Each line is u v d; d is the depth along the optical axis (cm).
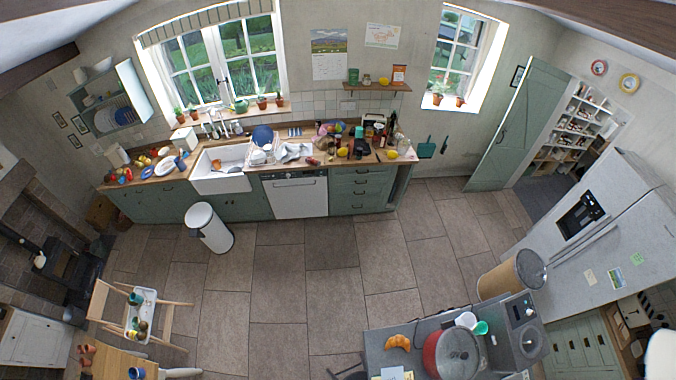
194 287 187.8
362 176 188.4
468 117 208.4
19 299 69.3
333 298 186.5
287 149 176.6
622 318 55.8
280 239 228.0
